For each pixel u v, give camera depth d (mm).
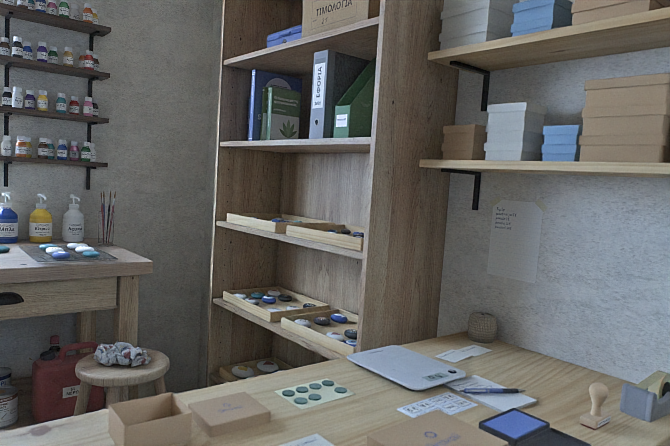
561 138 1170
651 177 1135
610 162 1025
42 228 2240
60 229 2408
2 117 2219
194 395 962
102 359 1648
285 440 819
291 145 1684
